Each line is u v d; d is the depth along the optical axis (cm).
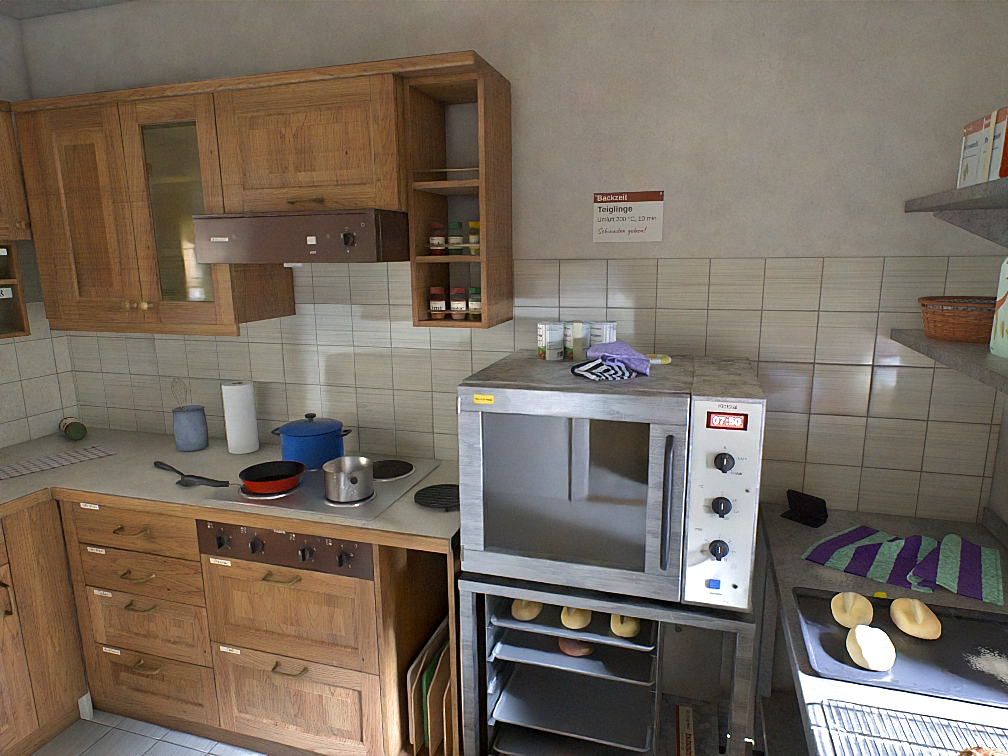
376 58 208.0
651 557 147.1
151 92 195.3
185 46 228.2
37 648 206.9
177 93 192.8
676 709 200.4
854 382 183.8
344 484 184.5
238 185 194.0
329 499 188.1
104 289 218.3
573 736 171.1
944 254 171.5
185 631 203.5
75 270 221.2
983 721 104.6
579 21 187.4
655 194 190.2
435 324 190.2
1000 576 149.8
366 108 177.7
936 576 147.5
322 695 191.3
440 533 168.0
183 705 210.5
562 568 154.5
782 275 183.9
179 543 196.5
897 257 174.4
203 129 193.8
